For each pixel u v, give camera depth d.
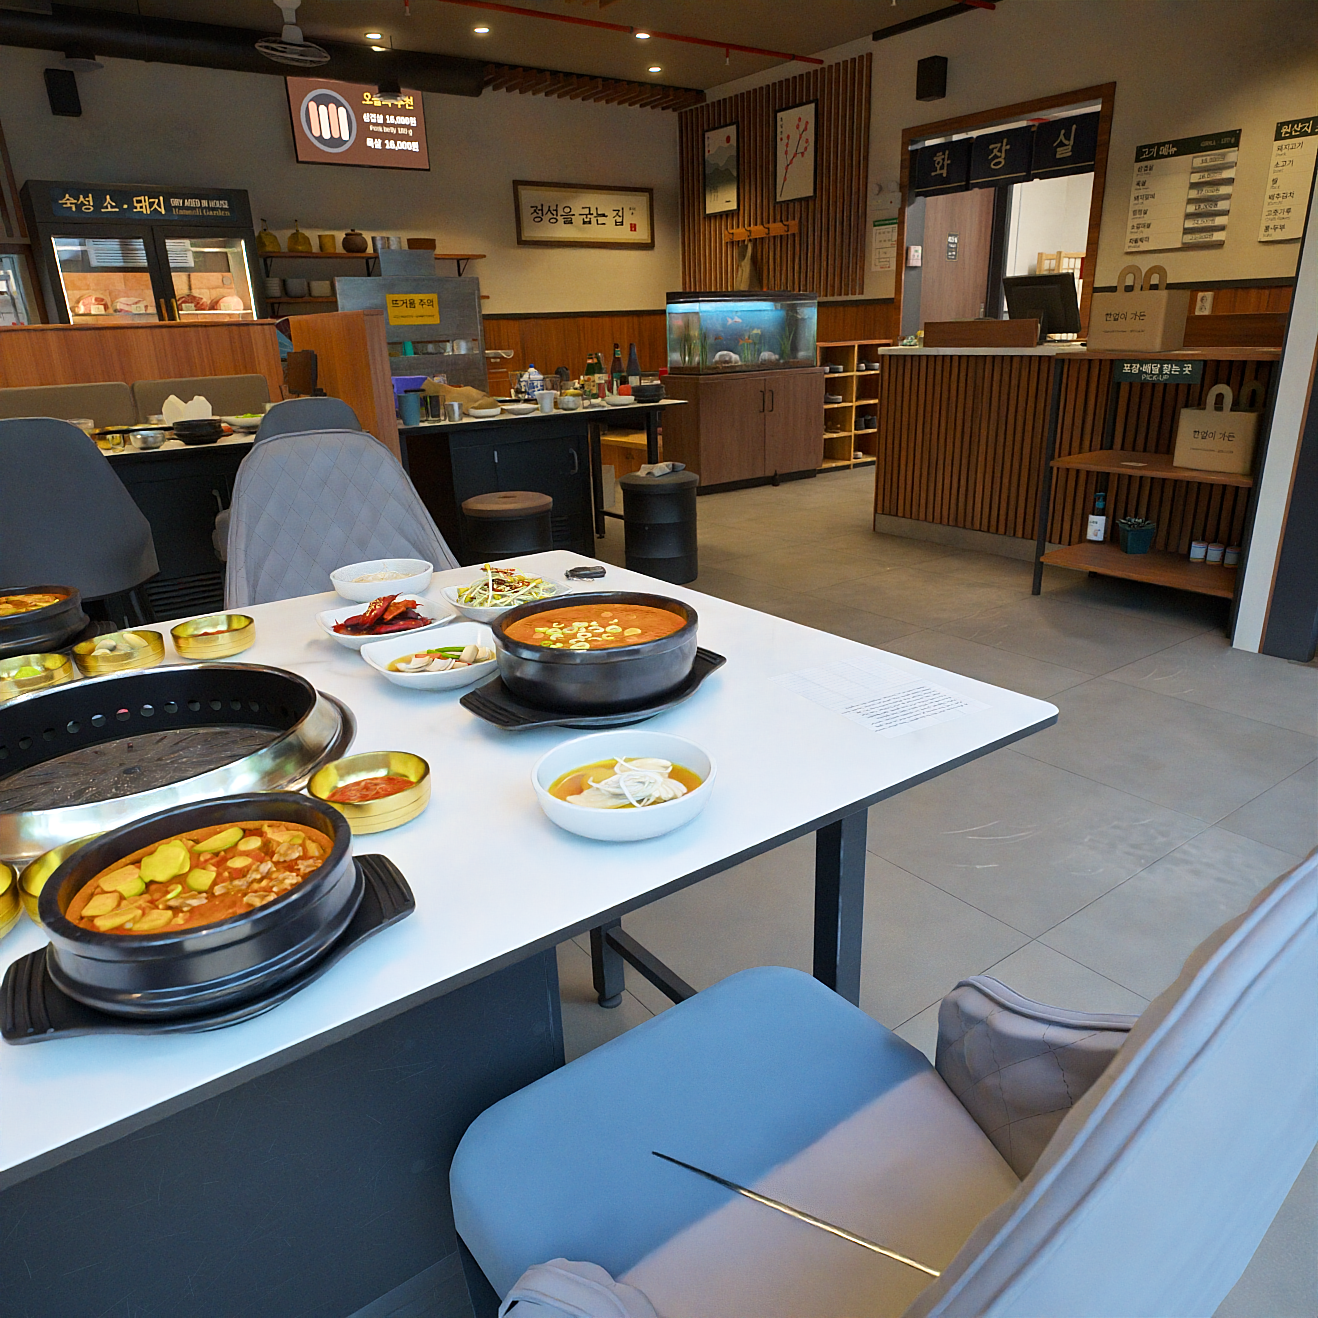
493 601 1.142
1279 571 2.995
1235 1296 1.096
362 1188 0.772
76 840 0.631
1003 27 5.854
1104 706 2.728
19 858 0.663
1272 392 2.969
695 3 5.839
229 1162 0.695
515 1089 0.842
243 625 1.128
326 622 1.104
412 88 6.402
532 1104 0.797
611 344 8.583
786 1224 0.683
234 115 6.442
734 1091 0.801
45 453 2.551
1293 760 2.368
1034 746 2.494
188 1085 0.465
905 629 3.455
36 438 2.527
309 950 0.493
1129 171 5.452
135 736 0.963
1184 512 3.748
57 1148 0.434
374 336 3.456
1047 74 5.703
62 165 5.971
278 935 0.482
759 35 6.543
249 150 6.545
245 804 0.588
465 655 0.979
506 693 0.897
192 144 6.344
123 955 0.451
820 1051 0.841
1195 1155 0.297
